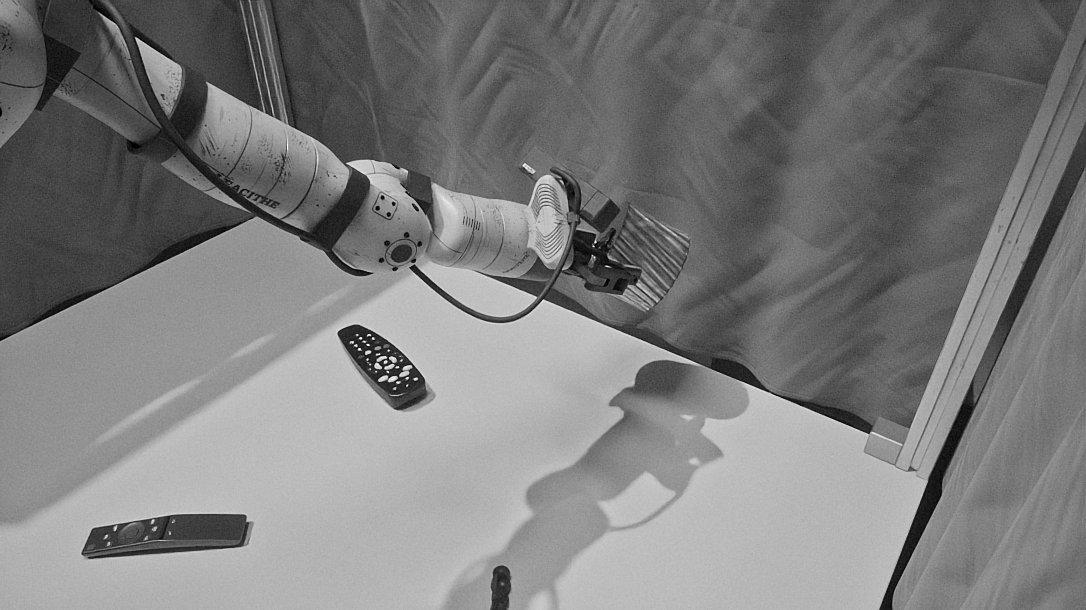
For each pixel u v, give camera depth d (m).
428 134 1.227
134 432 0.966
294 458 0.935
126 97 0.472
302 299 1.206
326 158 0.564
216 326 1.147
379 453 0.943
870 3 0.754
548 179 0.719
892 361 0.934
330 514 0.867
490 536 0.845
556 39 0.999
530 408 1.012
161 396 1.021
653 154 0.983
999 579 0.238
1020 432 0.368
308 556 0.821
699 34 0.874
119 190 1.199
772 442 0.966
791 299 0.962
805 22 0.805
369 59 1.194
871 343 0.943
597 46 0.970
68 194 1.128
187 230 1.347
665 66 0.913
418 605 0.775
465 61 1.090
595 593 0.789
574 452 0.949
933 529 0.691
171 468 0.919
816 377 1.000
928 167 0.800
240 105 0.513
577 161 1.081
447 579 0.800
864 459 0.944
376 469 0.922
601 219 0.736
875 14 0.754
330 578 0.799
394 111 1.219
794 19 0.805
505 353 1.104
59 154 1.097
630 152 0.994
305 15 1.253
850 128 0.818
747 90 0.866
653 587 0.796
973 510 0.413
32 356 1.085
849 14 0.777
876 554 0.831
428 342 1.122
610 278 0.788
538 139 1.102
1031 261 1.092
